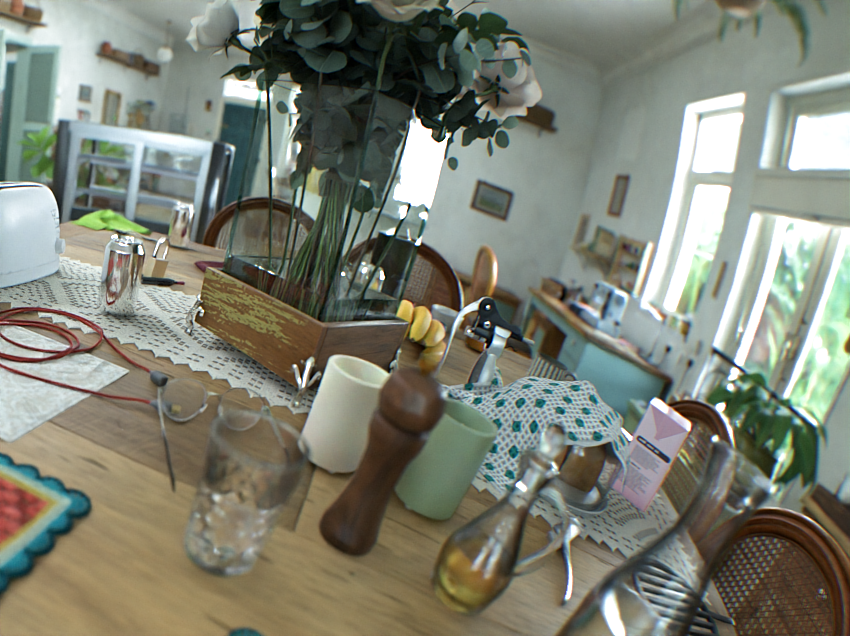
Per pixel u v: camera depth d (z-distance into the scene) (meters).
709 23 0.838
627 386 1.830
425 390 0.331
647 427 0.474
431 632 0.332
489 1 2.650
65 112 6.886
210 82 8.436
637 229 2.194
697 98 1.204
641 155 2.079
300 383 0.620
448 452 0.420
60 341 0.740
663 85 1.591
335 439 0.495
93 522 0.423
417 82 0.471
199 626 0.337
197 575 0.380
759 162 0.759
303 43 0.508
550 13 2.229
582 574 0.381
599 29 1.942
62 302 0.891
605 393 1.934
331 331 0.599
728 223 1.096
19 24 5.433
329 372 0.493
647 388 1.743
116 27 6.981
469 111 0.491
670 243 1.809
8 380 0.619
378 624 0.341
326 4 0.454
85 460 0.497
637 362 1.744
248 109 8.258
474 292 2.776
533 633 0.321
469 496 0.499
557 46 2.705
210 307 0.770
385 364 0.704
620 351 1.803
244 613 0.349
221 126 8.668
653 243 1.959
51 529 0.404
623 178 2.399
